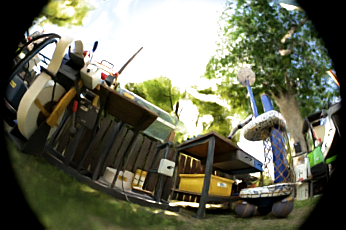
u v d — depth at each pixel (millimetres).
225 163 1286
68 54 575
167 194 1139
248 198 680
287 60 4153
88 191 435
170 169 900
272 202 539
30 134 301
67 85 569
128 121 802
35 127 337
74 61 552
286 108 5553
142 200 679
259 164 1255
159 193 784
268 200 560
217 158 1327
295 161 3852
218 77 9895
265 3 2943
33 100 278
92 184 560
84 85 713
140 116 700
